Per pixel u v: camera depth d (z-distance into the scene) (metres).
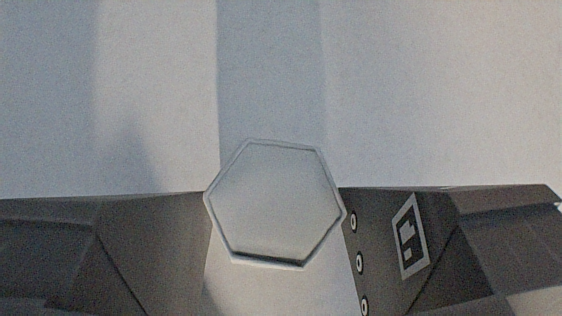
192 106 0.157
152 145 0.155
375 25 0.163
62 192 0.152
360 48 0.162
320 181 0.114
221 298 0.151
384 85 0.161
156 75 0.158
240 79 0.159
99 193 0.153
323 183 0.114
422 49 0.163
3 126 0.154
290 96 0.159
